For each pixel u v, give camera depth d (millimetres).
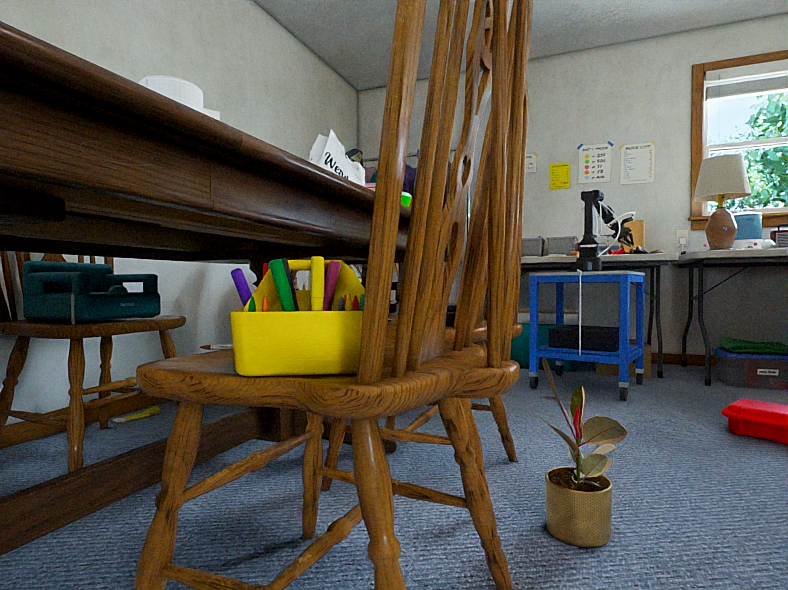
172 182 528
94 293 1390
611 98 3332
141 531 1043
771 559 927
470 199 3736
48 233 1006
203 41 2431
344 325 538
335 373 543
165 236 1327
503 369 581
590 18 2991
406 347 521
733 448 1557
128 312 1489
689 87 3149
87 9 1862
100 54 1913
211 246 1492
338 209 889
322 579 870
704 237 3137
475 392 581
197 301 2402
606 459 983
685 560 925
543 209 3526
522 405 2128
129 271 2040
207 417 1953
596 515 965
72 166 425
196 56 2387
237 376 540
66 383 1793
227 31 2594
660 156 3224
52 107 409
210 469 1396
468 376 581
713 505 1155
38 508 819
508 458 1458
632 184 3294
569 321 2945
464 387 583
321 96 3529
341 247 1277
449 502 827
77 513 882
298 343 533
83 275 1359
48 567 910
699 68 3112
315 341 535
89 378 1877
